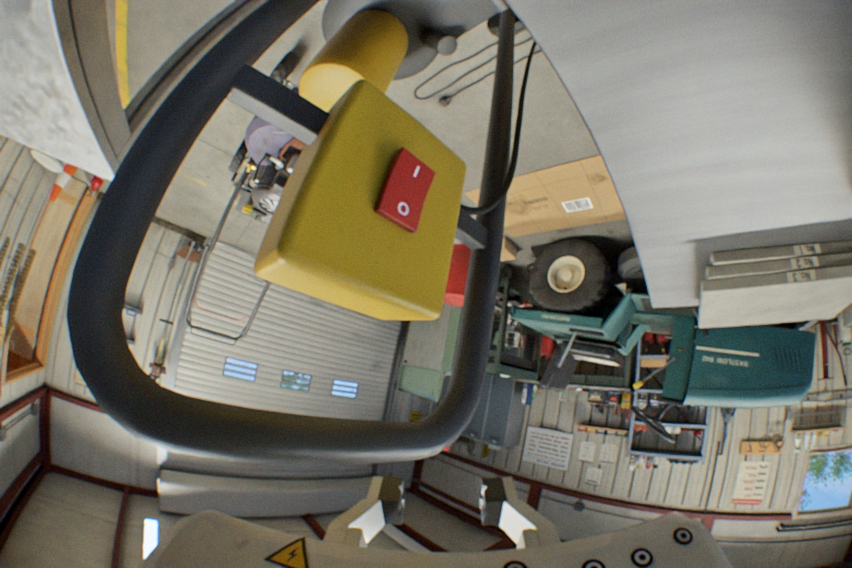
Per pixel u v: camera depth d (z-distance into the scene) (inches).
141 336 87.46
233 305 118.41
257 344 125.98
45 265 51.01
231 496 93.52
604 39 3.11
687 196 5.79
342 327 160.49
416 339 157.30
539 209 58.55
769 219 5.03
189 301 56.70
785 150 3.05
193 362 102.92
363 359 169.19
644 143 4.85
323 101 20.91
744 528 56.84
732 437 79.59
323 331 151.93
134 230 3.04
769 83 2.16
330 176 4.85
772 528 46.33
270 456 4.31
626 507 99.26
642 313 59.18
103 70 3.92
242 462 112.62
